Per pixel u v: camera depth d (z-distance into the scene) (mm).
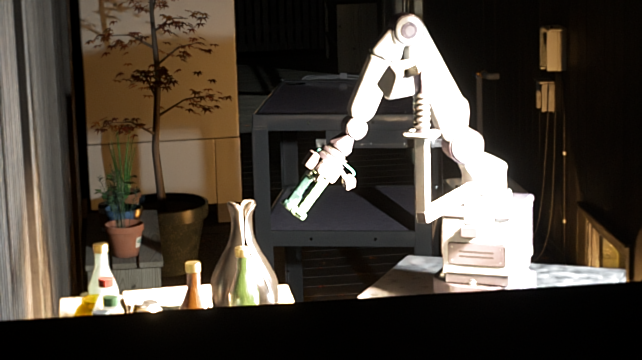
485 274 4024
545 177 8089
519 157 8592
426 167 3620
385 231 5765
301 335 518
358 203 6177
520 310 535
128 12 8469
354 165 9950
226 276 3920
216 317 537
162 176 7835
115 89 8539
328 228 5851
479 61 9418
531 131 8310
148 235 6763
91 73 8510
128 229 6405
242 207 3962
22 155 3838
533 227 8355
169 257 7783
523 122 8466
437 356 495
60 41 6858
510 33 8639
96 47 8486
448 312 535
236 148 8669
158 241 6670
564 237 7782
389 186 6397
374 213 6031
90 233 6819
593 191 7273
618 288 555
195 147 8645
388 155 10183
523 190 8269
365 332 519
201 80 8579
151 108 8579
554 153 7754
